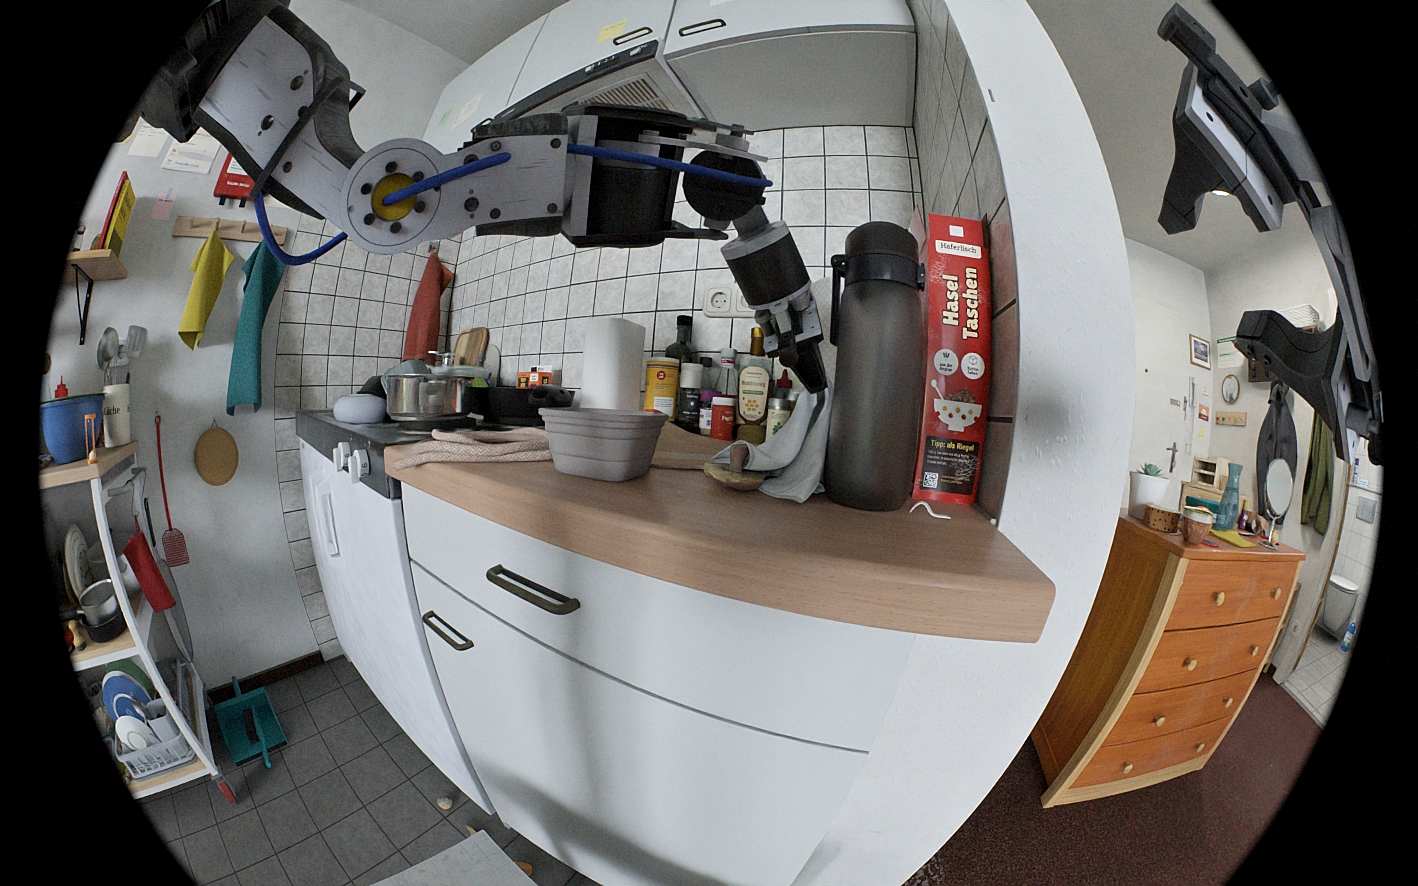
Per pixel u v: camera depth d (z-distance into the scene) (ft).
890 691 0.615
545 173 0.479
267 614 1.926
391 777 1.668
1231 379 2.670
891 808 0.955
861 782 0.998
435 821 1.473
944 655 0.883
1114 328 0.615
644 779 0.898
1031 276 0.707
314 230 2.072
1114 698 1.397
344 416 1.831
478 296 3.812
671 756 0.840
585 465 1.018
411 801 1.545
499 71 2.216
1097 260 0.606
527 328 3.501
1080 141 0.529
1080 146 0.535
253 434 1.909
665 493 0.952
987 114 0.658
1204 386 3.526
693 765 0.816
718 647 0.748
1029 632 0.460
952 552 0.624
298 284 2.107
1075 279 0.650
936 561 0.583
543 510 0.821
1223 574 0.914
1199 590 1.047
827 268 2.407
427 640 1.452
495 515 0.899
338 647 2.746
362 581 1.634
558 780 1.097
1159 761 0.950
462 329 3.968
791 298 0.887
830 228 2.359
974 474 1.005
